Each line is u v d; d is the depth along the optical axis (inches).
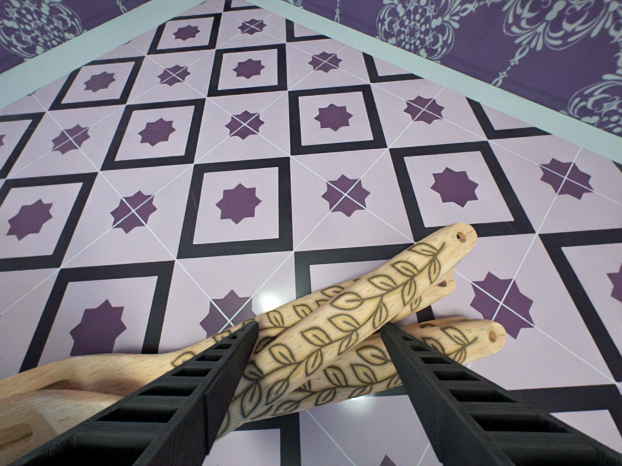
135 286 6.20
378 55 10.10
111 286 6.23
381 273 3.95
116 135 8.69
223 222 6.89
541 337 5.24
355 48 10.29
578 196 6.68
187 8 12.77
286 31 11.16
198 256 6.47
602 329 5.24
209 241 6.65
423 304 5.17
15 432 4.01
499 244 6.20
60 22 11.39
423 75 9.39
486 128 7.94
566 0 6.40
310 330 3.73
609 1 5.96
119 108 9.35
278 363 3.63
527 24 7.21
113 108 9.36
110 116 9.17
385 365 4.05
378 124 8.27
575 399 4.74
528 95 8.44
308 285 5.98
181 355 4.76
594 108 7.54
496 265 5.96
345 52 10.20
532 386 4.87
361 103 8.77
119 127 8.87
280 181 7.42
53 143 8.68
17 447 3.78
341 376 4.01
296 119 8.58
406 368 3.01
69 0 11.19
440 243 4.02
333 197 7.07
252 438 4.73
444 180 7.14
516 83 8.43
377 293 3.80
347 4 10.46
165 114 9.06
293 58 10.21
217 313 5.80
